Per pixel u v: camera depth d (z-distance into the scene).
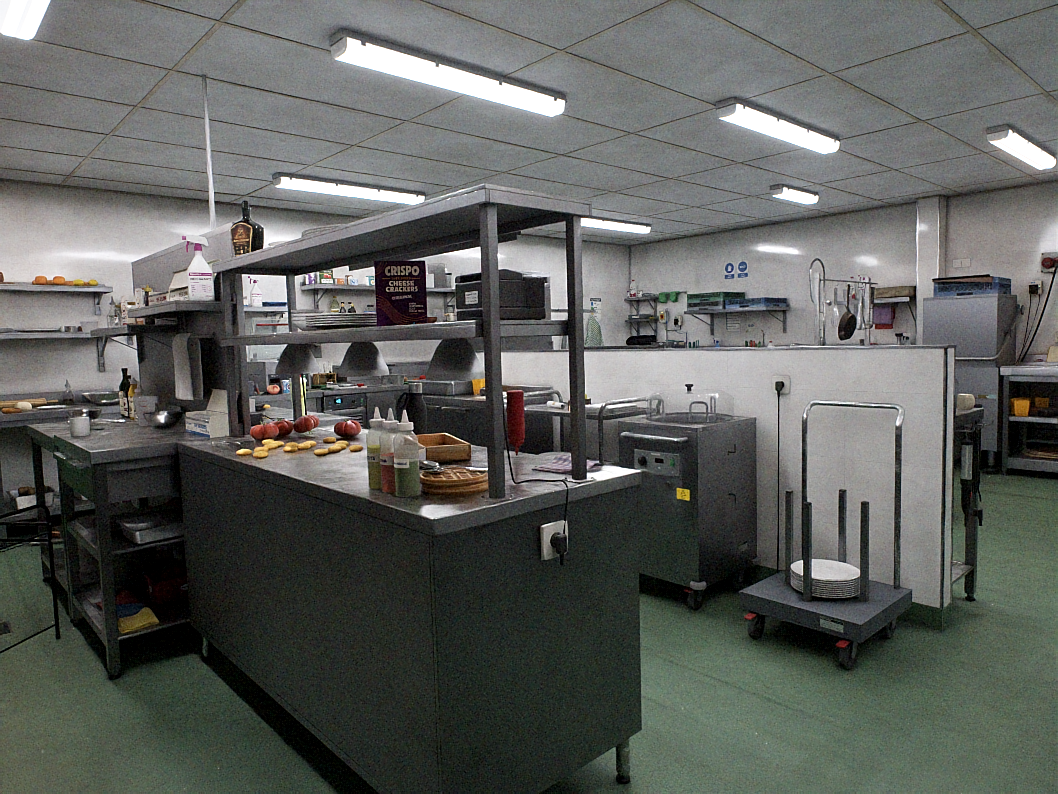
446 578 1.523
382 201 6.234
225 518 2.459
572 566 1.788
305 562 1.986
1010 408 6.230
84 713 2.480
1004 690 2.457
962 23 2.909
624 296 9.682
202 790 2.029
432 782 1.565
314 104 3.674
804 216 7.704
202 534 2.664
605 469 1.983
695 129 4.318
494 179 5.506
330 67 3.191
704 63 3.270
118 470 2.720
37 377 5.227
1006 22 2.921
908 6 2.750
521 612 1.675
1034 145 4.803
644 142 4.576
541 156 4.852
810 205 7.041
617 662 1.922
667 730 2.268
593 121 4.100
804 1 2.684
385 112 3.834
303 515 1.973
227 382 2.899
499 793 1.649
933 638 2.884
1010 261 6.448
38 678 2.757
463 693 1.566
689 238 8.989
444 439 2.463
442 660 1.524
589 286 9.203
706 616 3.176
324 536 1.883
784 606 2.797
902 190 6.411
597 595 1.856
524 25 2.820
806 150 4.895
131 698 2.577
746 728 2.267
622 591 1.925
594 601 1.849
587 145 4.608
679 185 5.922
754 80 3.509
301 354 2.699
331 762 2.147
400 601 1.612
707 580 3.211
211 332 3.239
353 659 1.808
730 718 2.328
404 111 3.826
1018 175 5.911
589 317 9.225
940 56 3.267
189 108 3.681
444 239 2.247
